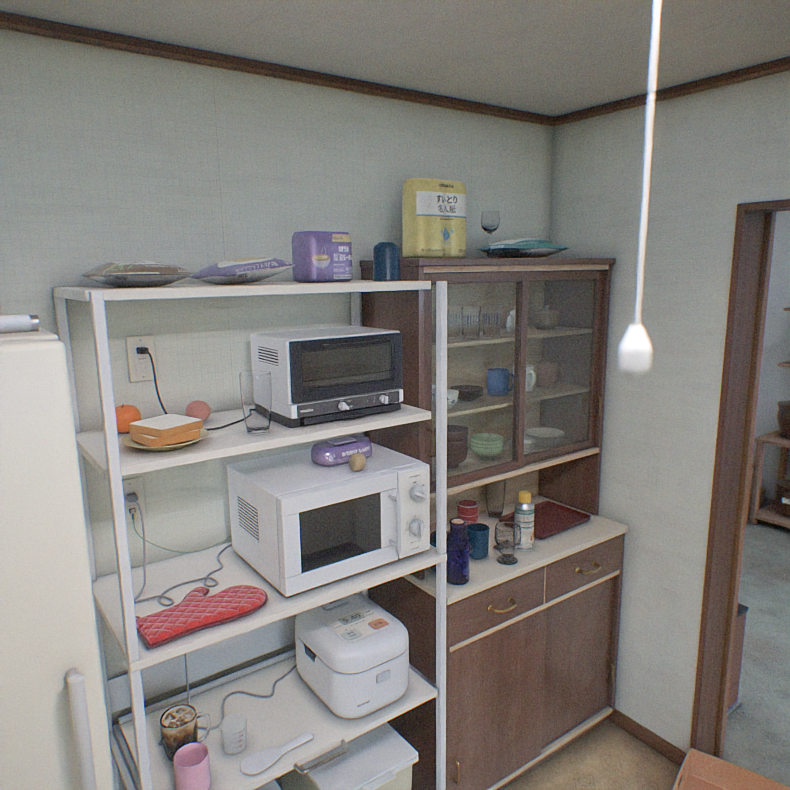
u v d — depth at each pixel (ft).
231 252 5.826
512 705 7.030
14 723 3.165
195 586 5.354
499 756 7.029
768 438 14.323
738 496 7.117
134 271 4.403
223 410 6.008
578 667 7.783
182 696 6.020
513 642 6.876
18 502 3.028
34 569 3.113
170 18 4.688
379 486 5.446
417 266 5.878
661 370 7.199
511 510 8.295
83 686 3.148
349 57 5.592
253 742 5.472
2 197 4.749
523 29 4.992
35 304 4.977
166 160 5.381
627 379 7.571
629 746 7.944
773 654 9.781
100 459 4.474
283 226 6.084
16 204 4.807
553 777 7.476
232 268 4.869
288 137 5.981
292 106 5.959
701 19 4.845
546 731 7.589
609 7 4.594
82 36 4.842
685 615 7.334
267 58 5.591
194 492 5.962
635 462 7.622
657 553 7.531
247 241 5.899
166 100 5.312
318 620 6.052
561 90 6.726
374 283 5.273
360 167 6.476
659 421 7.297
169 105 5.331
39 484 3.069
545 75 6.193
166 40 5.130
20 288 4.903
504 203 7.705
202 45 5.252
